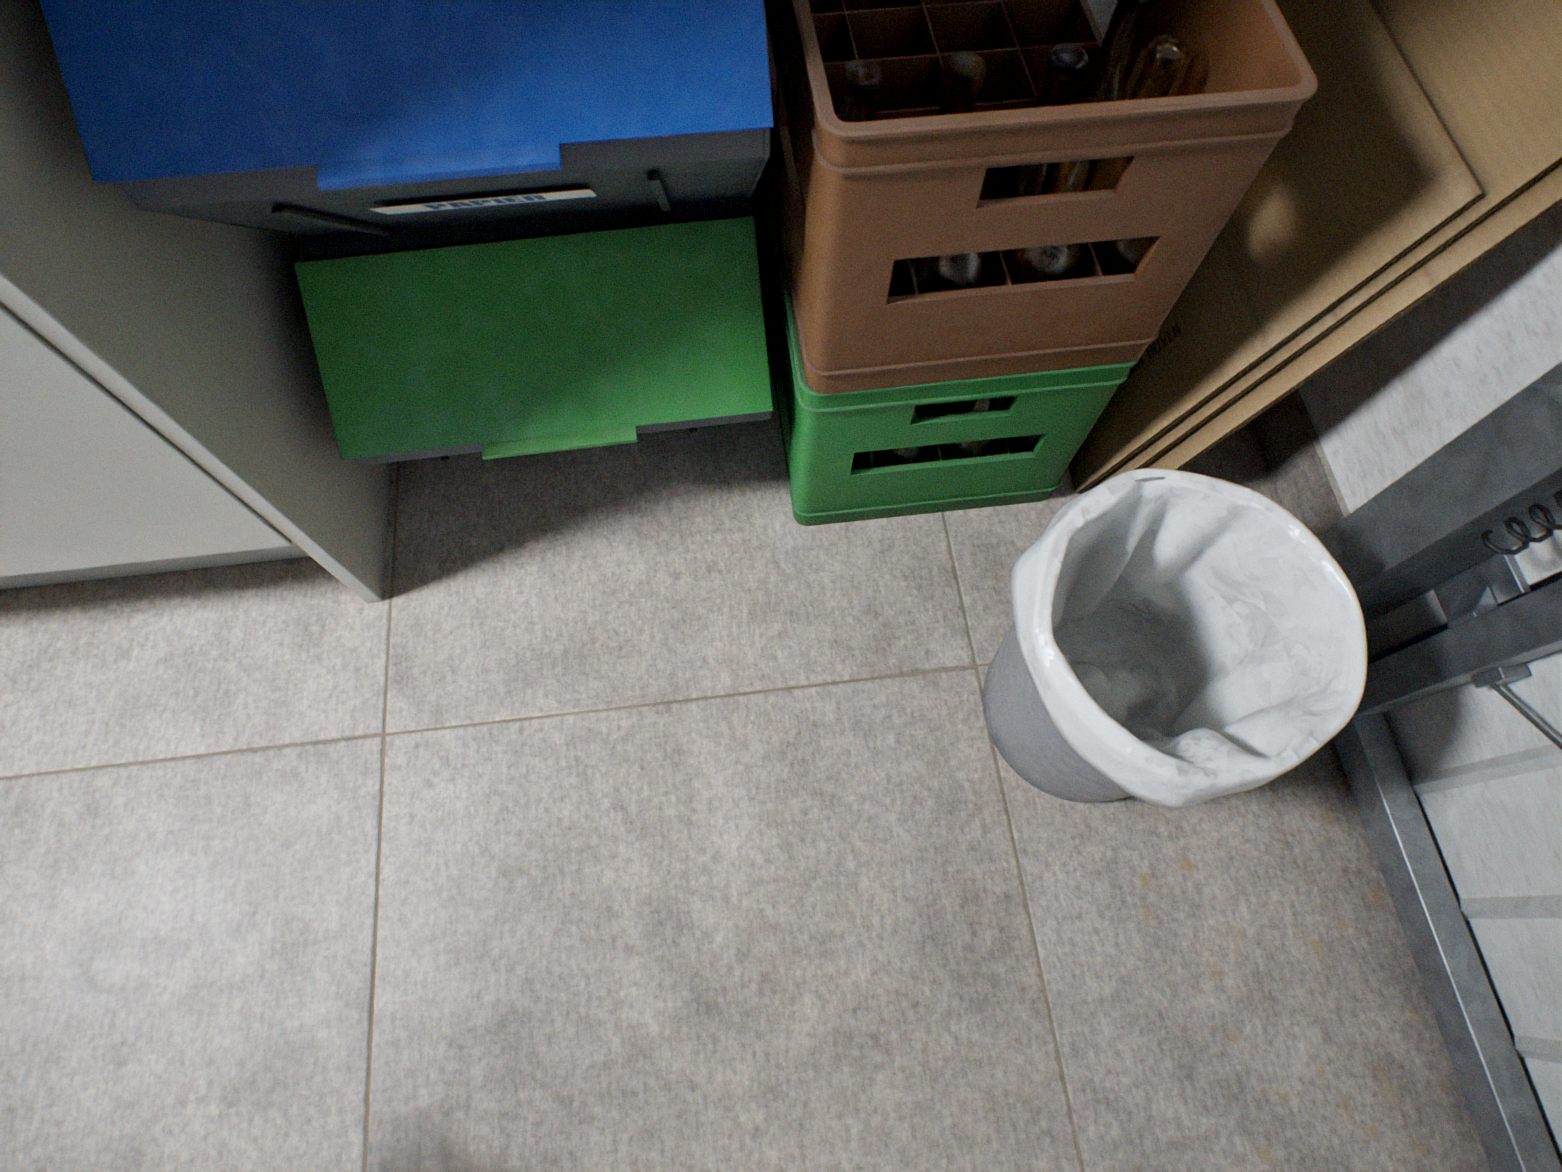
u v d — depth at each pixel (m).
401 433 0.749
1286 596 0.672
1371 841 0.807
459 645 0.896
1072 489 0.970
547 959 0.781
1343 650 0.613
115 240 0.548
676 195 0.684
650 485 0.969
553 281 0.723
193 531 0.726
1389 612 0.815
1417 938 0.761
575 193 0.582
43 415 0.563
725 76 0.483
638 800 0.836
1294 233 0.721
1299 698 0.635
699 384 0.759
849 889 0.806
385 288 0.713
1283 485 0.955
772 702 0.875
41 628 0.901
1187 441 0.857
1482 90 0.597
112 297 0.540
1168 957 0.783
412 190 0.533
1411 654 0.734
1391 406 0.799
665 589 0.921
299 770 0.845
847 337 0.647
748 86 0.485
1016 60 0.729
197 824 0.825
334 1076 0.743
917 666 0.889
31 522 0.681
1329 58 0.695
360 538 0.874
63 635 0.898
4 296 0.470
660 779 0.844
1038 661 0.617
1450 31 0.618
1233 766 0.578
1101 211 0.558
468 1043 0.754
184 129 0.470
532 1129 0.729
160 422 0.588
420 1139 0.726
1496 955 0.728
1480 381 0.703
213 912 0.794
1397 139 0.643
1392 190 0.646
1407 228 0.635
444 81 0.473
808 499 0.892
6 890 0.800
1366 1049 0.754
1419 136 0.629
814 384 0.705
